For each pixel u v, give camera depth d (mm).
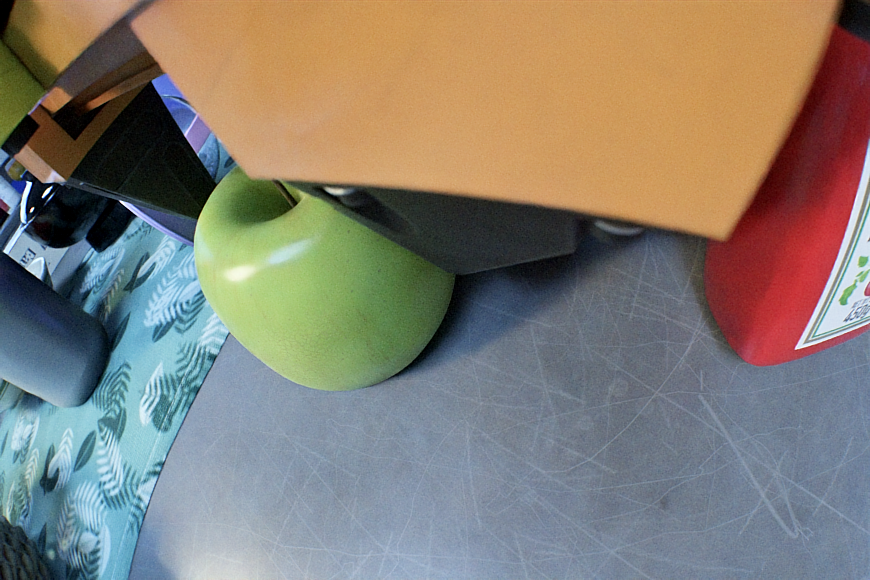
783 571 57
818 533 57
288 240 76
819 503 62
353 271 80
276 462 122
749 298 74
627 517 84
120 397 162
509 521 93
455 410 116
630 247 129
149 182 90
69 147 64
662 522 80
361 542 100
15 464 163
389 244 83
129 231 267
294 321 81
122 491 129
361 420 123
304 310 80
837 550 51
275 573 99
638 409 99
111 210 262
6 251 264
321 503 110
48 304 146
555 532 88
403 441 115
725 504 75
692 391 96
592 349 114
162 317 185
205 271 84
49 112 56
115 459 140
